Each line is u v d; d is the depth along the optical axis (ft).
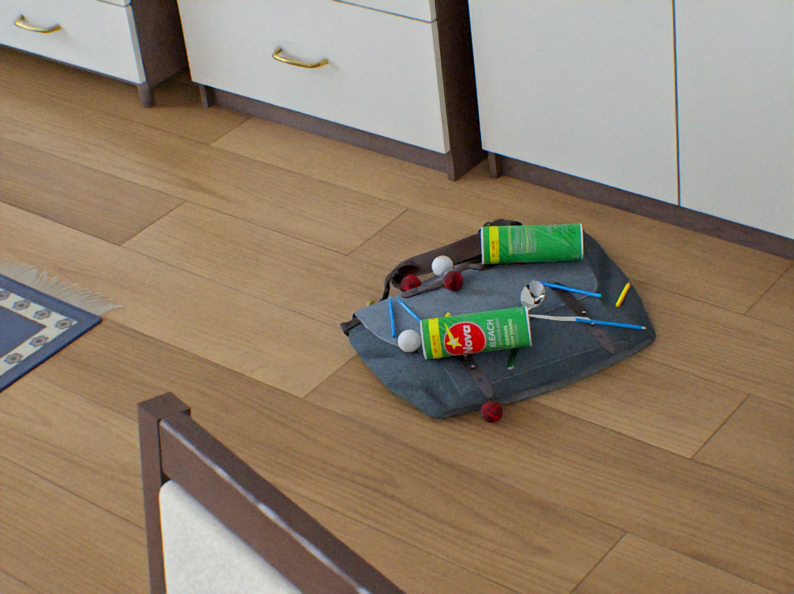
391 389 9.780
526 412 9.609
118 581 8.831
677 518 8.773
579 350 9.817
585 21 10.453
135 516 9.236
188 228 11.588
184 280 11.073
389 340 10.003
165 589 5.004
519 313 9.649
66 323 10.797
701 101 10.205
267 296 10.822
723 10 9.784
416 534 8.890
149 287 11.050
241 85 12.489
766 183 10.202
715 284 10.415
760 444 9.169
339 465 9.408
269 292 10.857
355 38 11.520
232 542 4.557
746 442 9.196
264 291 10.872
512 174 11.664
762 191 10.250
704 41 9.975
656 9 10.076
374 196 11.668
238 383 10.113
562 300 10.114
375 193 11.699
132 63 12.602
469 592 8.503
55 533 9.187
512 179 11.659
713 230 10.809
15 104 13.383
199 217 11.689
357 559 4.194
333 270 10.983
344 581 4.145
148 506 4.930
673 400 9.554
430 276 10.811
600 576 8.494
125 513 9.264
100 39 12.700
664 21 10.083
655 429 9.368
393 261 10.994
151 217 11.757
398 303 10.275
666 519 8.776
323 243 11.256
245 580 4.499
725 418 9.378
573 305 10.060
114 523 9.206
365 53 11.532
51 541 9.138
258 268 11.095
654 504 8.878
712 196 10.509
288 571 4.362
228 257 11.240
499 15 10.858
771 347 9.848
